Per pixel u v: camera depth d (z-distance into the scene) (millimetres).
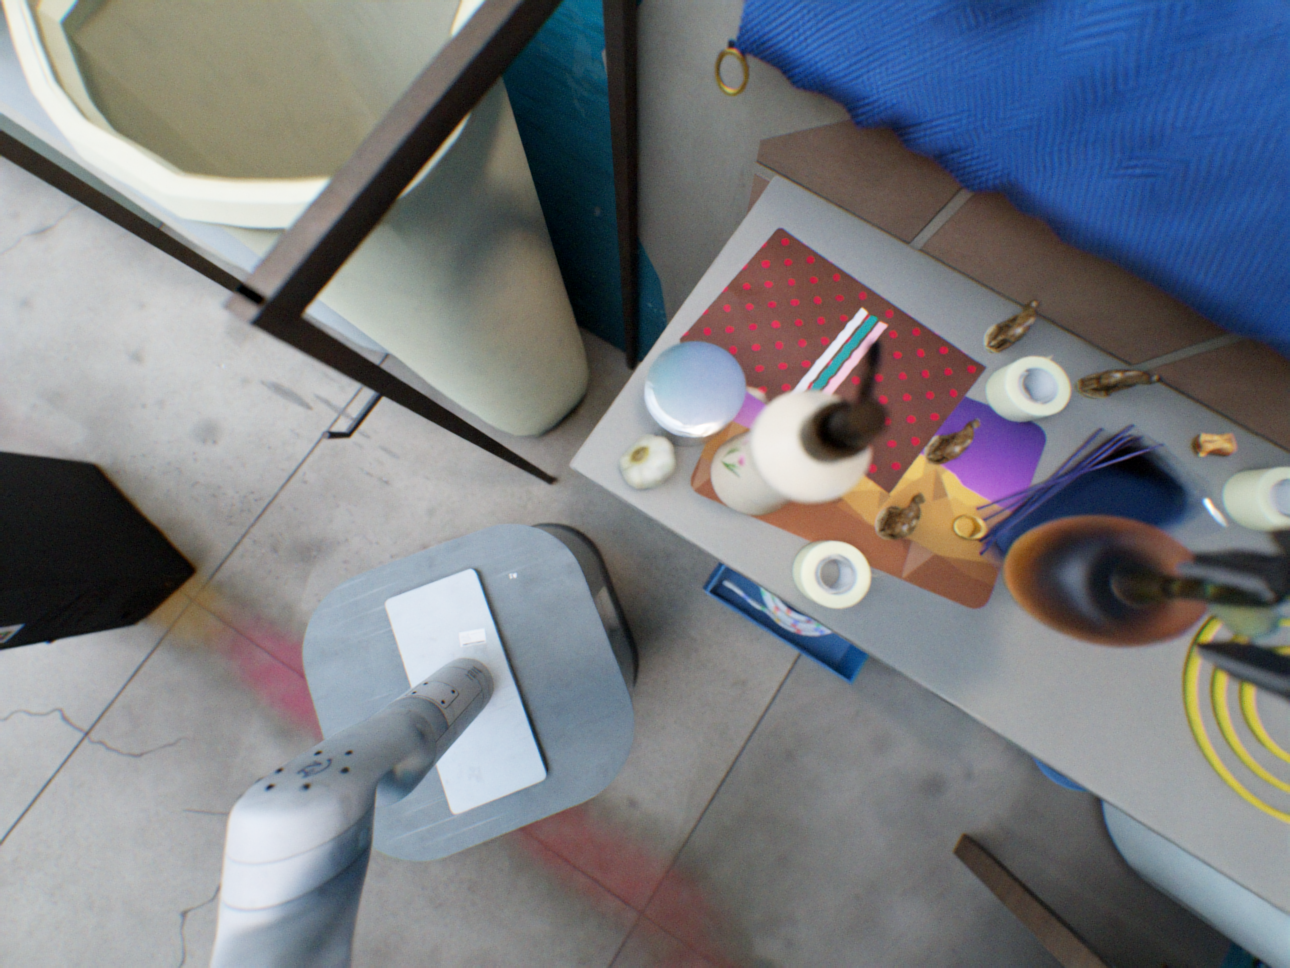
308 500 942
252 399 971
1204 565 187
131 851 853
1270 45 164
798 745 876
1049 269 321
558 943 831
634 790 865
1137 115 200
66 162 852
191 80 369
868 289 359
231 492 944
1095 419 346
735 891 842
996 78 220
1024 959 826
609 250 636
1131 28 177
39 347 988
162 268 1013
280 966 208
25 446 959
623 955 828
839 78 261
